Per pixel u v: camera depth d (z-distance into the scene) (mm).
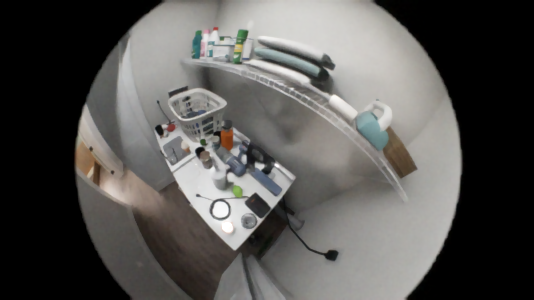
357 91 429
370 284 117
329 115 636
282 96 763
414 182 214
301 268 537
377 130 229
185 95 820
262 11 303
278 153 1170
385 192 398
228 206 630
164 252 786
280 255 930
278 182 825
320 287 287
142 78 404
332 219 740
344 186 856
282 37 440
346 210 660
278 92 760
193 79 948
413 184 217
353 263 279
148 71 412
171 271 656
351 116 275
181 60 635
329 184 961
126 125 421
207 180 689
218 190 675
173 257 808
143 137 656
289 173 853
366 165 627
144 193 1100
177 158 699
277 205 1565
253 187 753
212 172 543
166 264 687
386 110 195
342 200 806
